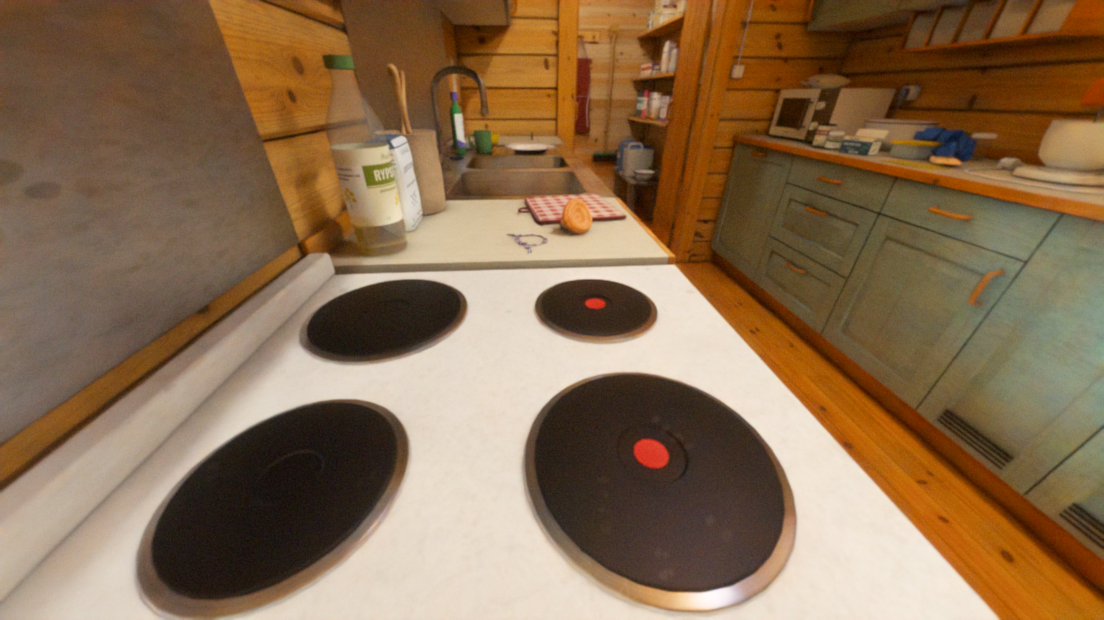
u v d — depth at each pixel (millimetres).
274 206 486
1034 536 1090
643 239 671
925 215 1296
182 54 360
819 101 1933
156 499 247
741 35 2120
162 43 340
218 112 401
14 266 236
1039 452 1028
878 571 212
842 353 1737
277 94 509
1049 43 1367
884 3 1662
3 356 229
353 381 349
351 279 540
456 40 2027
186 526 224
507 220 768
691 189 2552
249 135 446
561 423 295
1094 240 915
